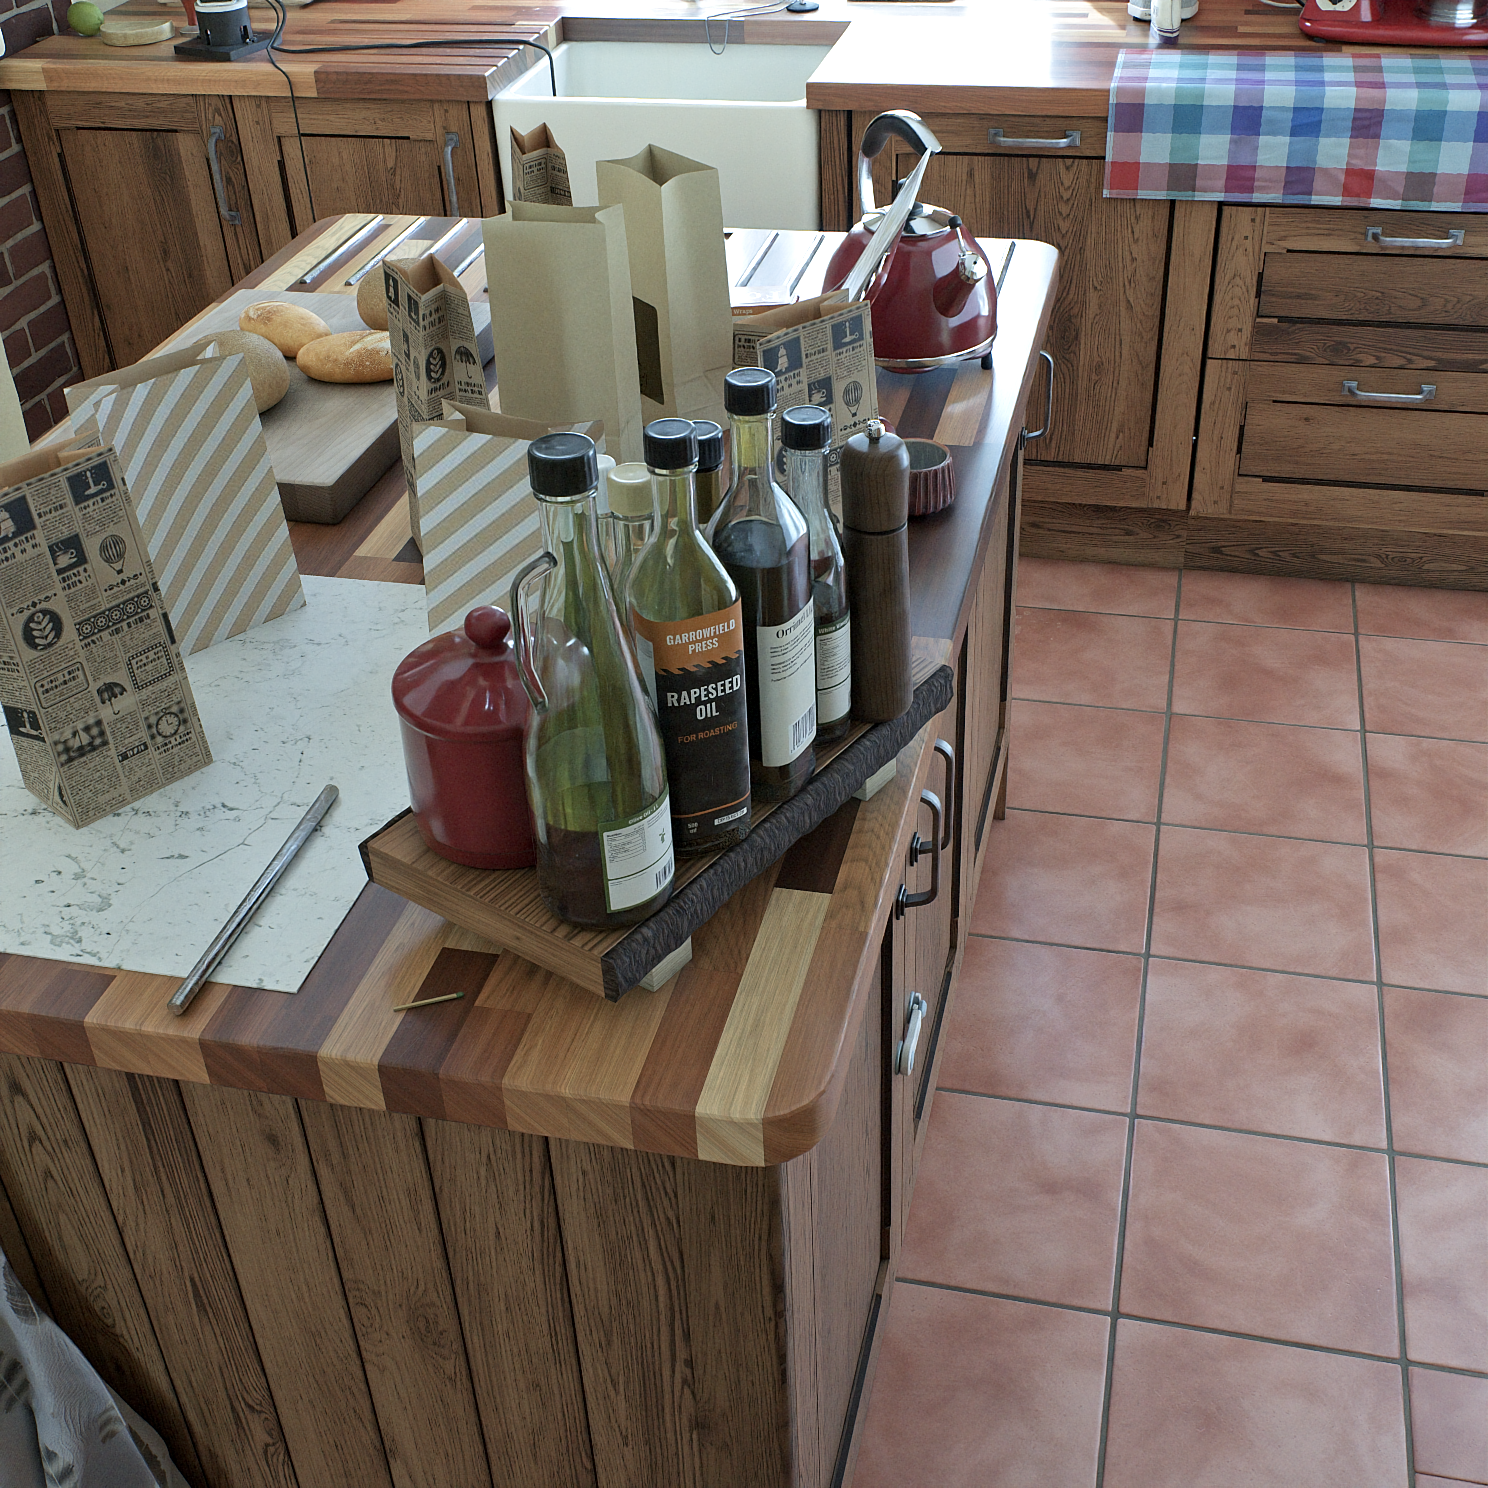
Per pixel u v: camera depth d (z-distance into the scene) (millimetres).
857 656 1302
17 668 1356
